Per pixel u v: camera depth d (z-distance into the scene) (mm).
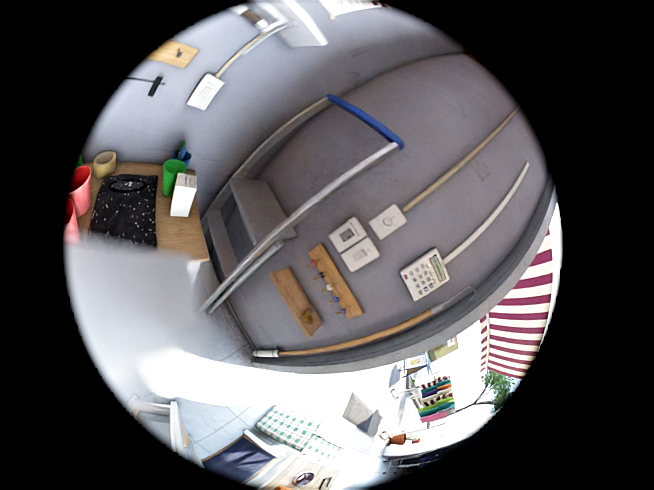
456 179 279
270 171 647
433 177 326
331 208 515
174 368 347
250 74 200
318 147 515
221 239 567
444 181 306
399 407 1375
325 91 381
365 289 475
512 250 146
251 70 186
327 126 484
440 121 251
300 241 590
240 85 224
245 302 843
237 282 571
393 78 279
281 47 130
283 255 640
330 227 523
